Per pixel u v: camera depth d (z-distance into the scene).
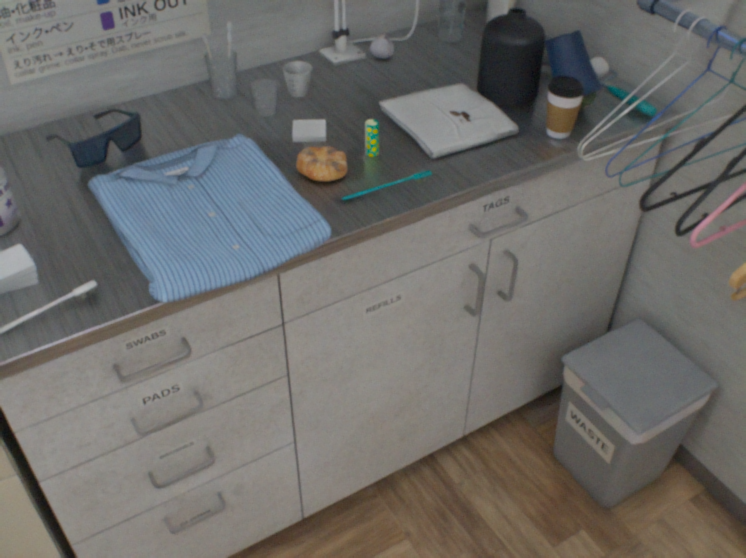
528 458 1.954
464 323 1.613
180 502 1.460
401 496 1.871
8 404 1.108
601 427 1.708
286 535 1.791
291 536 1.790
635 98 1.530
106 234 1.242
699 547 1.770
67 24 1.416
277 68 1.664
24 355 1.049
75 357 1.124
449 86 1.575
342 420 1.585
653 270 1.793
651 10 1.219
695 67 1.496
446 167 1.389
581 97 1.403
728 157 1.503
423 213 1.313
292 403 1.464
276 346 1.344
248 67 1.675
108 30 1.464
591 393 1.663
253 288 1.234
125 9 1.458
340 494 1.756
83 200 1.309
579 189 1.550
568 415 1.812
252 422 1.433
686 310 1.745
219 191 1.292
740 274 0.997
